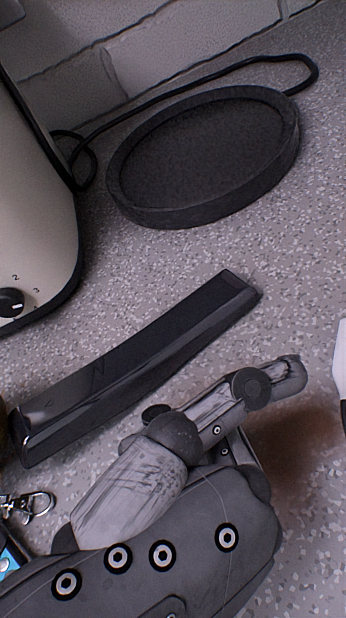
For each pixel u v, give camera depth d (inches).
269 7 21.17
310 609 7.29
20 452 9.85
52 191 14.47
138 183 15.89
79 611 4.58
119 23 20.13
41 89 21.25
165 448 5.83
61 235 13.78
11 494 10.54
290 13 21.58
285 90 16.72
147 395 10.99
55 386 10.56
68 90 21.56
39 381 12.61
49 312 14.30
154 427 6.09
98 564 4.93
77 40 20.20
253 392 6.51
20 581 4.87
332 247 11.72
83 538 5.19
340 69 16.81
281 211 13.26
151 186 15.47
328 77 16.77
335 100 15.71
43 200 13.32
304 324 10.60
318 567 7.60
